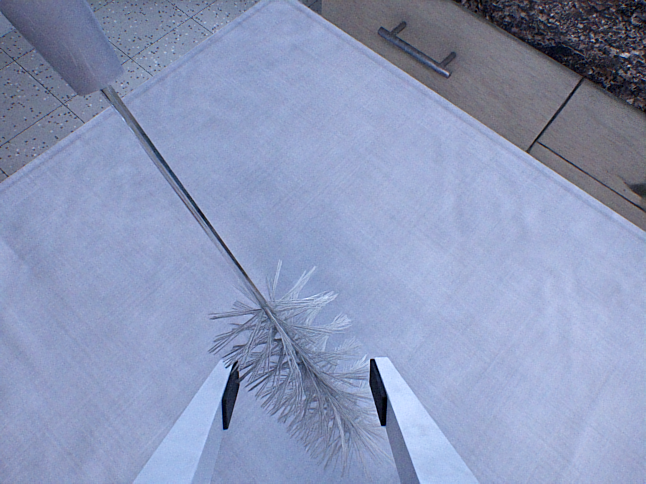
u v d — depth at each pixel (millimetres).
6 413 356
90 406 361
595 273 422
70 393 364
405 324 396
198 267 411
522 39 556
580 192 457
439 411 368
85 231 422
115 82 1603
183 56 515
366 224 435
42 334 382
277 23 541
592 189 673
